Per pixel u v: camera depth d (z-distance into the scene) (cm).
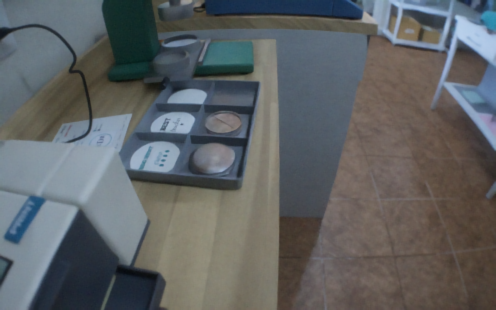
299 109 89.4
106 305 21.1
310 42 73.9
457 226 114.9
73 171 19.5
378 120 183.5
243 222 29.2
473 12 273.4
